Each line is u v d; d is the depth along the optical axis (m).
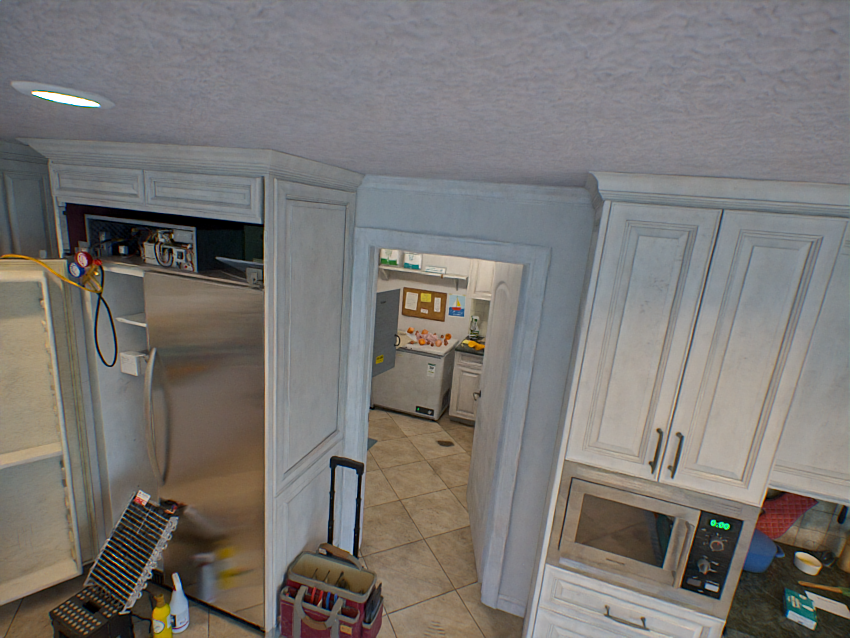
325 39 0.500
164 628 2.087
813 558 1.849
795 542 1.966
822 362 1.515
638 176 1.314
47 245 2.551
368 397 2.647
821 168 0.984
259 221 1.715
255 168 1.652
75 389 2.229
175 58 0.621
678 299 1.373
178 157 1.734
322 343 2.219
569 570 1.681
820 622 1.577
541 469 2.300
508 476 2.351
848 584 1.773
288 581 2.182
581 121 0.763
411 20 0.431
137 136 1.545
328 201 2.070
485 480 2.772
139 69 0.693
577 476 1.595
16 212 2.380
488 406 2.891
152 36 0.542
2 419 2.073
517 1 0.376
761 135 0.746
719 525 1.463
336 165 1.918
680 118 0.688
